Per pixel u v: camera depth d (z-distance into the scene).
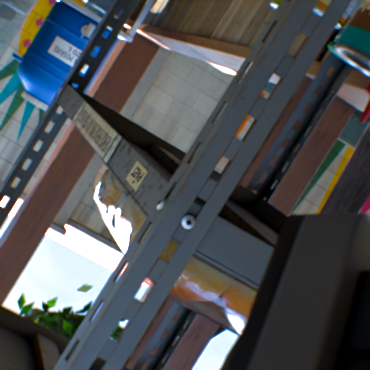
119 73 4.032
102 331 0.741
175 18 3.441
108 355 0.747
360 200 8.043
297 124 1.984
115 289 0.742
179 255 0.742
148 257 0.737
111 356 0.747
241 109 0.728
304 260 0.078
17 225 4.074
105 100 4.043
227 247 0.753
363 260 0.083
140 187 0.844
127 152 0.953
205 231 0.742
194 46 2.943
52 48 3.531
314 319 0.071
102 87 4.028
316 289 0.075
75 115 1.309
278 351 0.069
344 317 0.076
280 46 0.724
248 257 0.758
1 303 4.133
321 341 0.069
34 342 1.644
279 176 1.688
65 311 8.153
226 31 2.736
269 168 1.701
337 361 0.073
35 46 3.573
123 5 1.581
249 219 1.162
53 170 4.058
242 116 0.729
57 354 1.612
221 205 0.741
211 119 0.753
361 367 0.072
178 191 0.731
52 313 8.128
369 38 0.805
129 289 0.739
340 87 1.660
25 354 1.581
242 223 1.101
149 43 4.033
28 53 3.590
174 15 3.483
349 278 0.078
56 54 3.528
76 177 4.087
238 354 0.070
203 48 2.816
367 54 0.803
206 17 3.034
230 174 0.737
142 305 0.744
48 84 3.538
